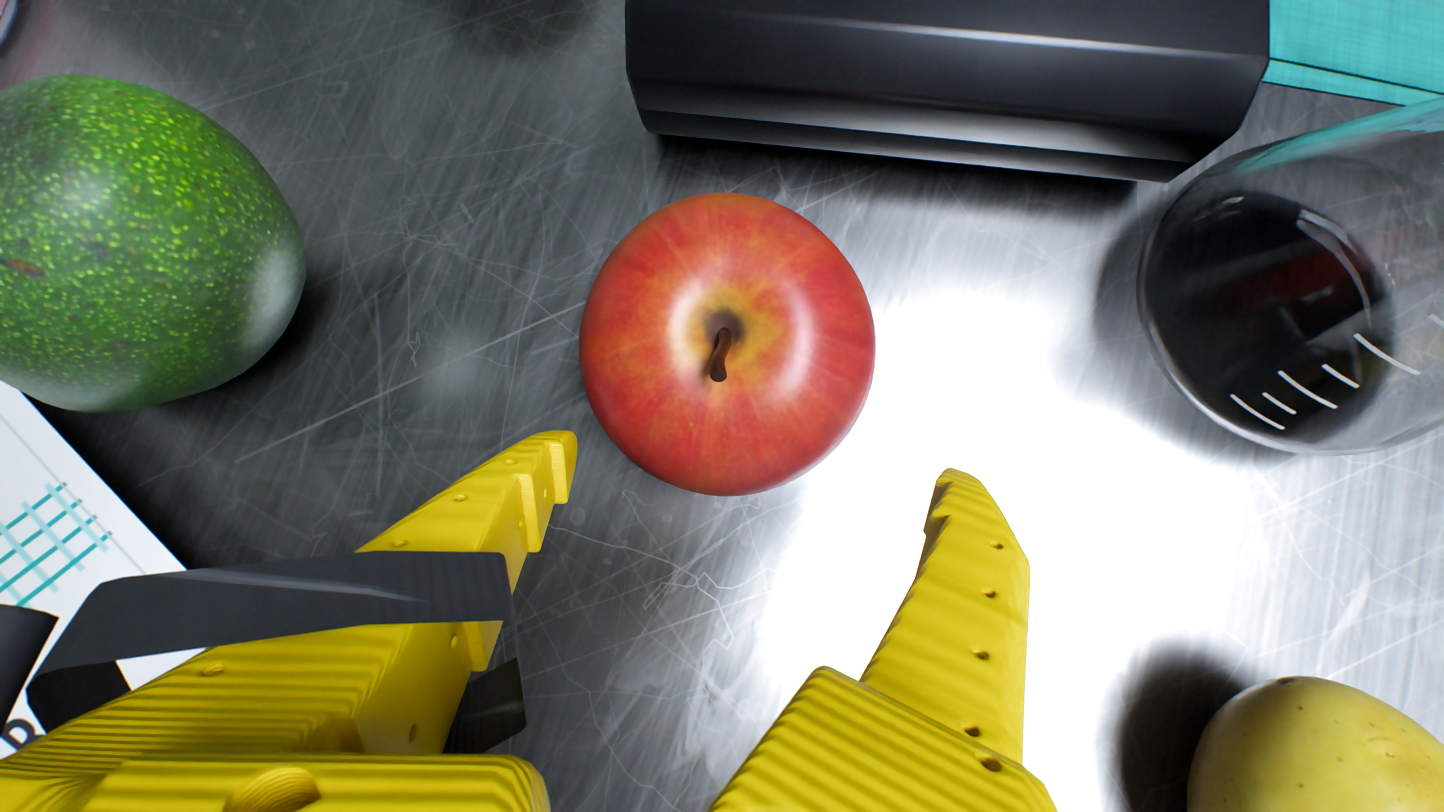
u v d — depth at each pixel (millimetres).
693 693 164
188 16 203
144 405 153
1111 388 176
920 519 171
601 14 200
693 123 171
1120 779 158
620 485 174
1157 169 167
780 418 118
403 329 183
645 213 188
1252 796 126
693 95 159
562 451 96
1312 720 127
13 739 147
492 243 187
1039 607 166
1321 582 166
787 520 171
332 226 189
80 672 55
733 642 166
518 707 72
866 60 148
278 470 176
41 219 108
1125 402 175
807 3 145
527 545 91
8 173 106
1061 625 165
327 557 63
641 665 165
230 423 179
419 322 183
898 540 170
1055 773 159
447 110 195
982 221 185
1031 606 166
